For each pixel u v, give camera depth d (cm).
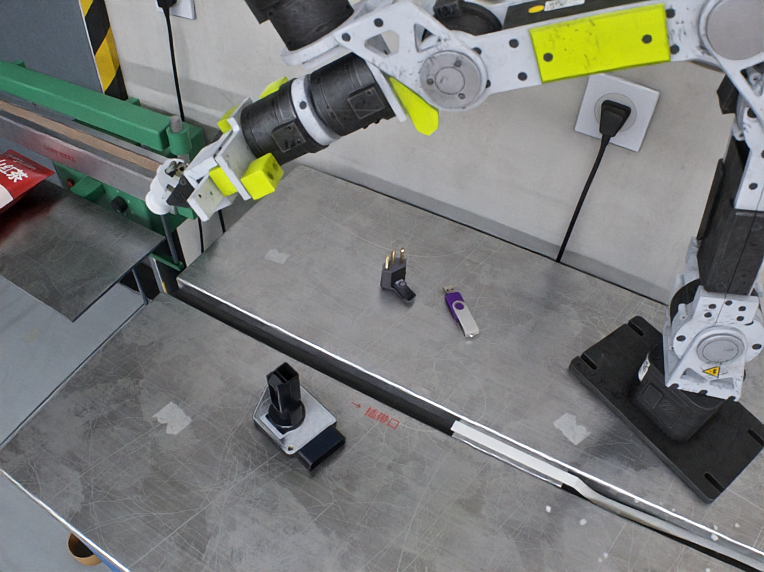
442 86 39.9
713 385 54.1
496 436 60.9
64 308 72.6
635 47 34.8
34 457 56.8
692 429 57.5
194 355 66.3
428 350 67.8
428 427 61.3
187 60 99.5
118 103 72.8
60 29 125.9
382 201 85.1
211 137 109.9
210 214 44.0
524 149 79.0
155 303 71.1
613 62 35.9
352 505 55.4
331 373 67.5
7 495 129.0
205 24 92.1
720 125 63.3
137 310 169.0
